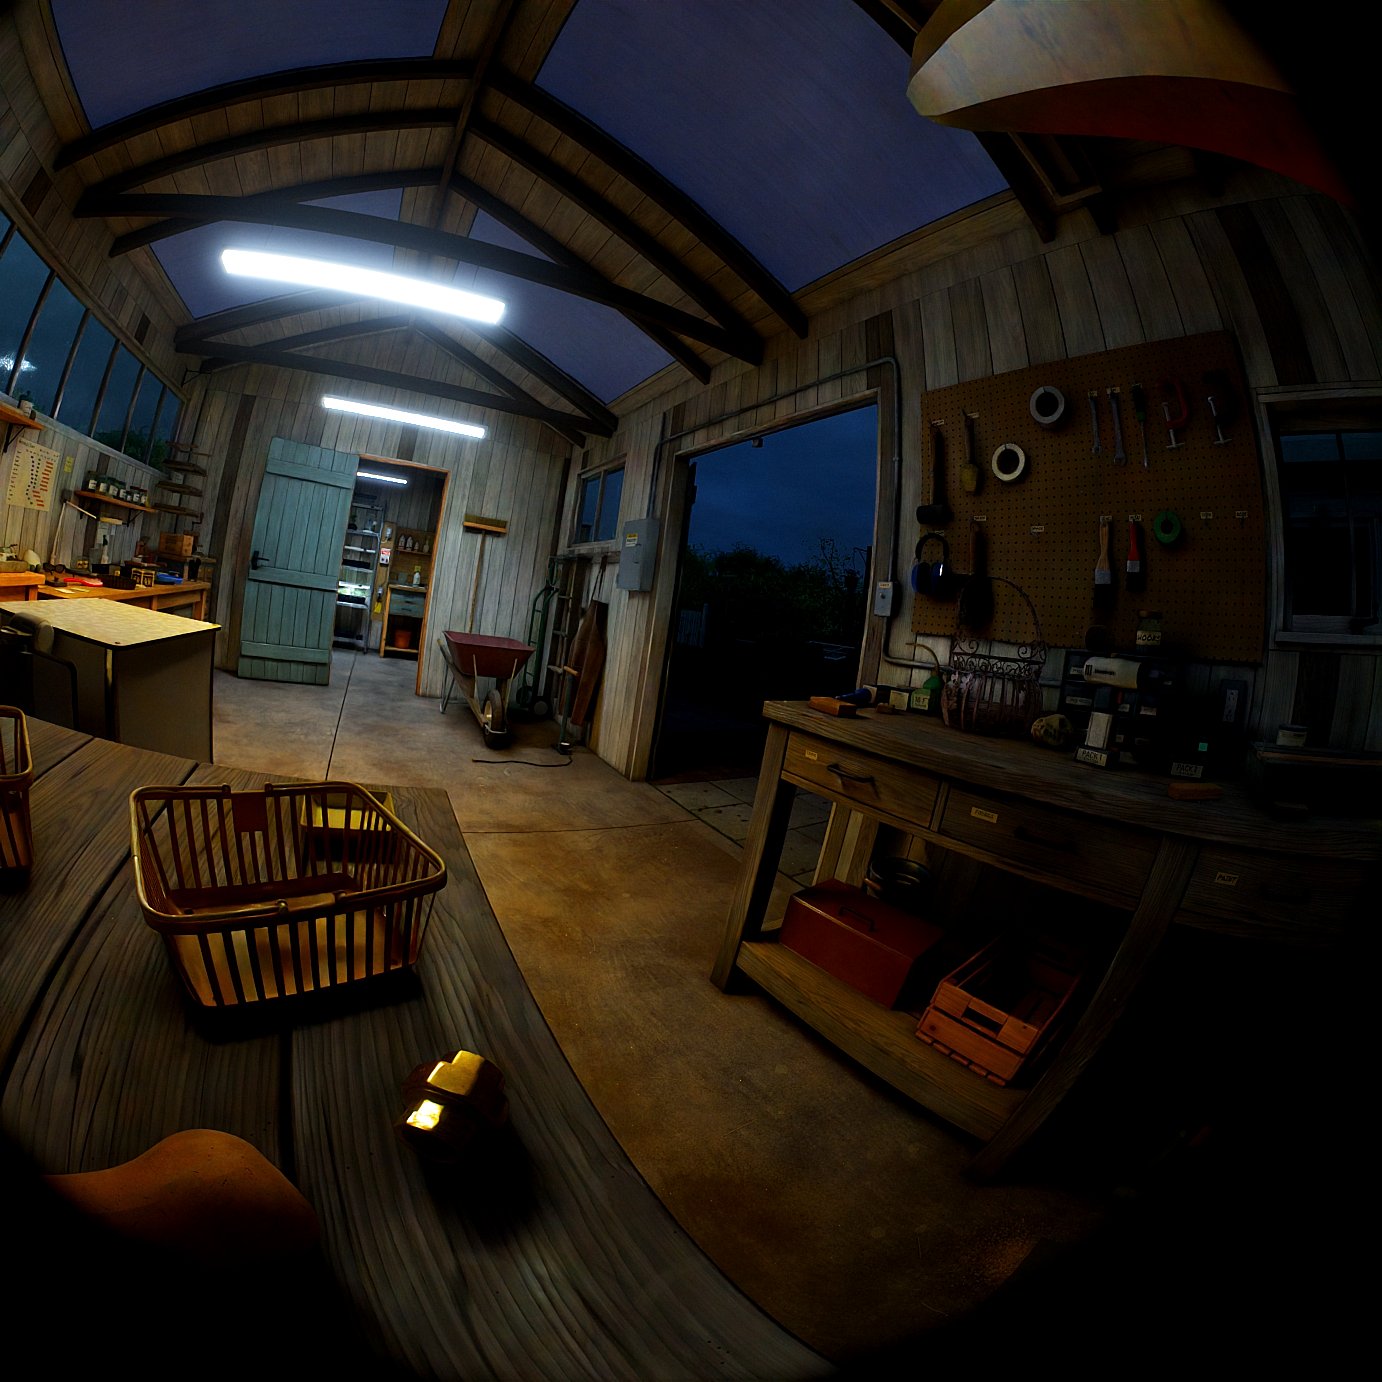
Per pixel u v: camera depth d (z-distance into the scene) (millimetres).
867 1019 778
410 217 2541
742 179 1674
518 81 1525
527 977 1141
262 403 3658
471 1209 82
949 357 1469
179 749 823
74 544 1801
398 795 493
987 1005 581
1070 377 1037
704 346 2742
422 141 1890
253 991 166
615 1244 71
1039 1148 294
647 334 2748
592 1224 82
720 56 1180
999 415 1272
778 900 1698
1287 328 343
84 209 990
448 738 3287
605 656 3591
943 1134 473
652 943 1387
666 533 3102
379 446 4137
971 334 1381
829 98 1160
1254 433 519
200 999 132
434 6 1070
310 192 1874
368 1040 168
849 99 1125
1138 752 629
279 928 228
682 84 1357
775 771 1192
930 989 843
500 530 4540
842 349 1953
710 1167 520
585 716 3638
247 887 247
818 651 5638
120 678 612
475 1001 222
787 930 1124
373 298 3252
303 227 1528
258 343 3326
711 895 1730
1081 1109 336
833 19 864
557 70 1462
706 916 1574
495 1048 187
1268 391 455
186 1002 135
